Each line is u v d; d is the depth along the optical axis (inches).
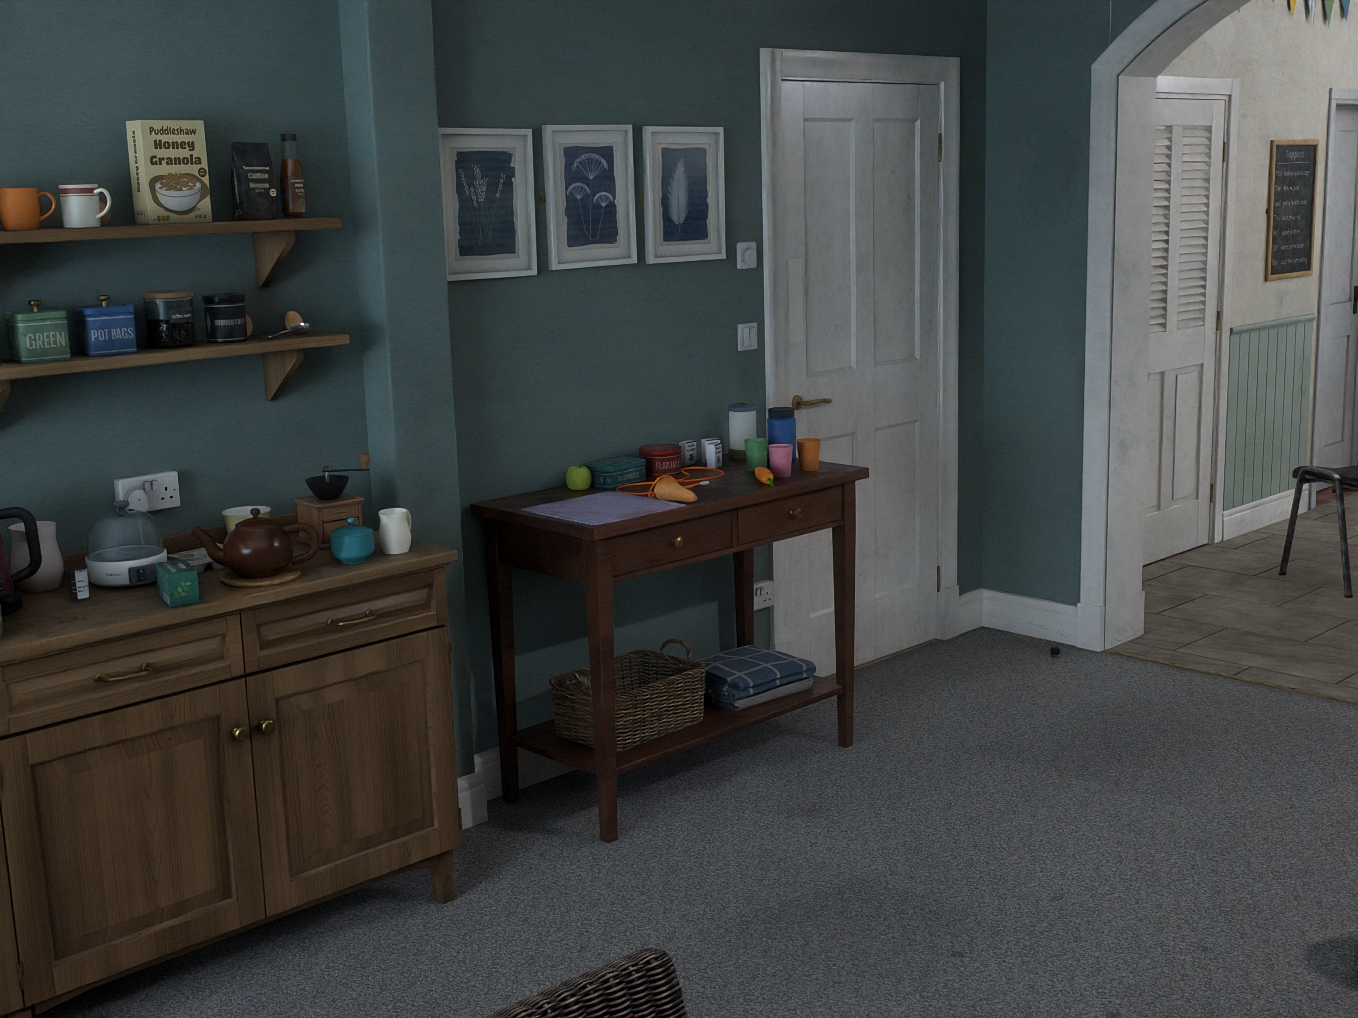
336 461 165.86
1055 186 228.78
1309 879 158.40
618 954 147.09
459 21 169.65
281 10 155.31
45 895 128.41
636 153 189.10
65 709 127.58
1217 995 136.84
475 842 173.01
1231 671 223.87
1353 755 190.97
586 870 165.19
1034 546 241.11
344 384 165.38
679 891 159.72
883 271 224.12
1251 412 303.39
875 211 221.33
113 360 139.80
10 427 142.18
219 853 138.99
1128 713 207.83
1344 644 234.83
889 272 225.06
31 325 136.38
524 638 186.38
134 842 133.18
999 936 148.46
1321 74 306.76
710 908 155.81
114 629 128.72
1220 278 289.25
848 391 221.41
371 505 169.50
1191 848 166.34
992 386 241.92
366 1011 138.21
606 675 168.15
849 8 211.75
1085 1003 136.15
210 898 138.98
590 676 185.39
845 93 213.39
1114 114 219.94
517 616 185.24
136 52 145.89
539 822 177.92
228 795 138.75
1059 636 239.64
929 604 240.56
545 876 164.05
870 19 214.91
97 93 143.88
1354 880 157.89
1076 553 236.04
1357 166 337.25
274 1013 138.31
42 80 140.38
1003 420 241.48
